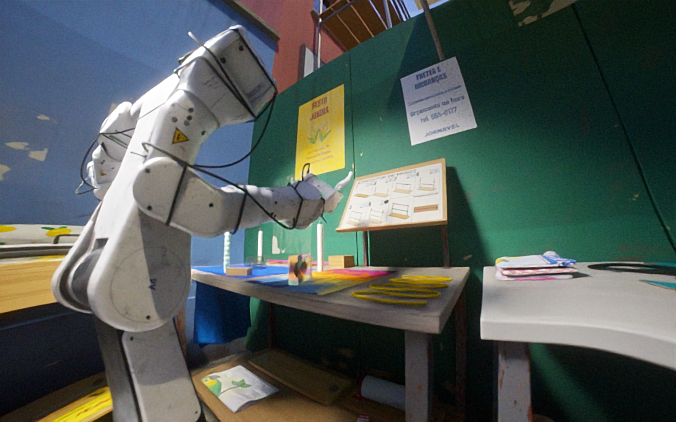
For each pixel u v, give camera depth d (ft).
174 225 0.921
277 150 5.384
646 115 1.741
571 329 0.581
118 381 0.958
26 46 2.753
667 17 1.799
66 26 3.036
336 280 1.956
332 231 3.979
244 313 4.173
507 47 2.593
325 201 1.782
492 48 2.720
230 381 2.803
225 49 1.013
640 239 1.660
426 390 0.879
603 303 0.709
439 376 2.565
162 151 0.854
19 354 2.417
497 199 2.529
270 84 1.310
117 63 3.482
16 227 2.259
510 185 2.457
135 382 0.927
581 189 1.987
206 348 4.373
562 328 0.596
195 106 0.952
